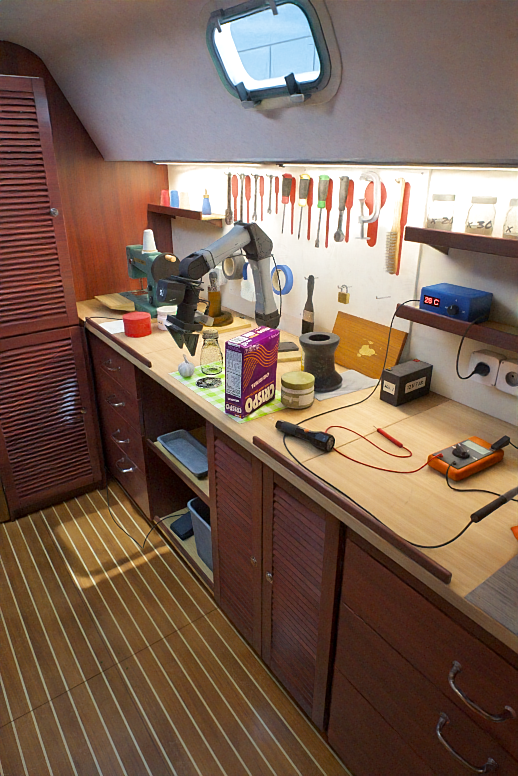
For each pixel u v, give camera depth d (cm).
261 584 144.2
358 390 152.5
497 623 76.1
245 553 148.5
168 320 154.7
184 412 207.3
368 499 103.9
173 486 216.8
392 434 128.4
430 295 130.9
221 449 144.5
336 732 128.5
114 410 220.7
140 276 237.2
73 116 220.5
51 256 201.4
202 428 213.7
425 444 123.8
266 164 189.8
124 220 248.8
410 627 95.8
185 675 161.5
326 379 150.6
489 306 127.8
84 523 229.4
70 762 137.6
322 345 145.5
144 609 185.5
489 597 80.2
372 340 160.7
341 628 115.2
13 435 216.4
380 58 100.8
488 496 104.7
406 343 154.0
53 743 142.2
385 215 149.0
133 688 157.5
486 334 118.1
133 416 201.2
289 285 187.1
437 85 96.4
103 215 242.1
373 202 151.4
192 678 160.6
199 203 235.8
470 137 99.2
